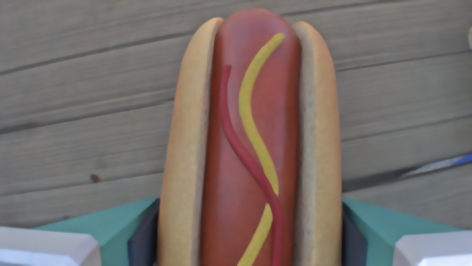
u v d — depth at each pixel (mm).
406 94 126
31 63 133
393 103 125
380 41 129
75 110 129
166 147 126
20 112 130
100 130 128
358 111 125
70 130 128
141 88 130
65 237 63
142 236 89
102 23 134
